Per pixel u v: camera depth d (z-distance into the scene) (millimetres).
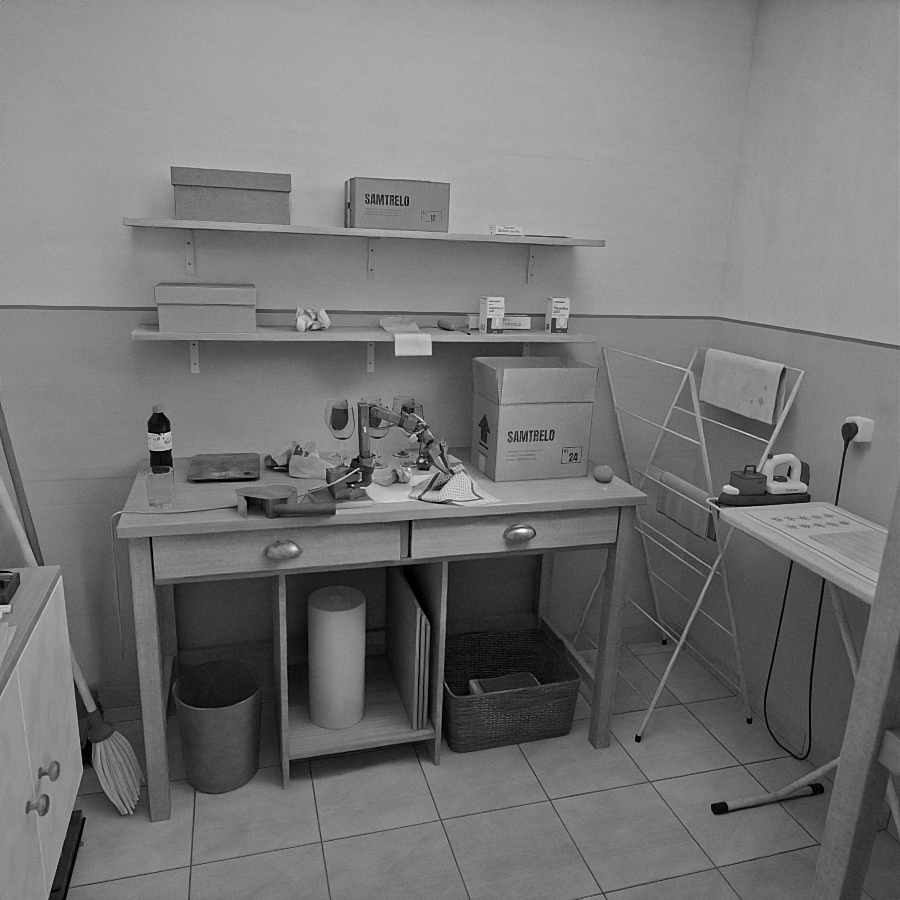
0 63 1943
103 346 2194
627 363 2698
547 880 1887
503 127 2348
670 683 2782
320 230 2057
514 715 2357
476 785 2211
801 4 2292
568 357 2626
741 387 2472
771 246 2458
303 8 2103
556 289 2544
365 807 2106
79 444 2249
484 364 2210
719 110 2535
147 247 2156
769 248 2467
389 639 2568
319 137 2206
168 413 2297
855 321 2138
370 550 1981
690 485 2540
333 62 2162
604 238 2543
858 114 2101
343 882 1856
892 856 2009
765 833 2072
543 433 2220
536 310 2544
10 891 1111
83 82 2005
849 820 735
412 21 2191
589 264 2553
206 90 2091
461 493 2055
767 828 2090
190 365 2277
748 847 2020
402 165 2293
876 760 710
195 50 2057
